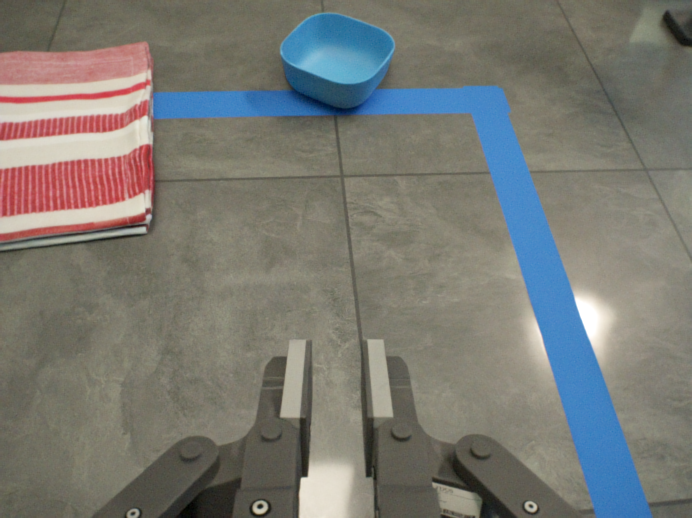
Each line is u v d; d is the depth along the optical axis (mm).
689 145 561
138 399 383
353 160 520
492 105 575
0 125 503
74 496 346
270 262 452
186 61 585
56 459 358
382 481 124
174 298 429
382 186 504
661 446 386
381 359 165
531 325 434
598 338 431
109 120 516
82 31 604
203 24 623
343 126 545
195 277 440
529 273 461
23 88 530
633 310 447
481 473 126
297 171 508
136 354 401
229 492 131
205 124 535
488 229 484
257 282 441
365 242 469
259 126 538
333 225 477
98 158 487
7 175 471
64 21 613
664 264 475
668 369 420
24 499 343
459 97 579
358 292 441
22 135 499
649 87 610
